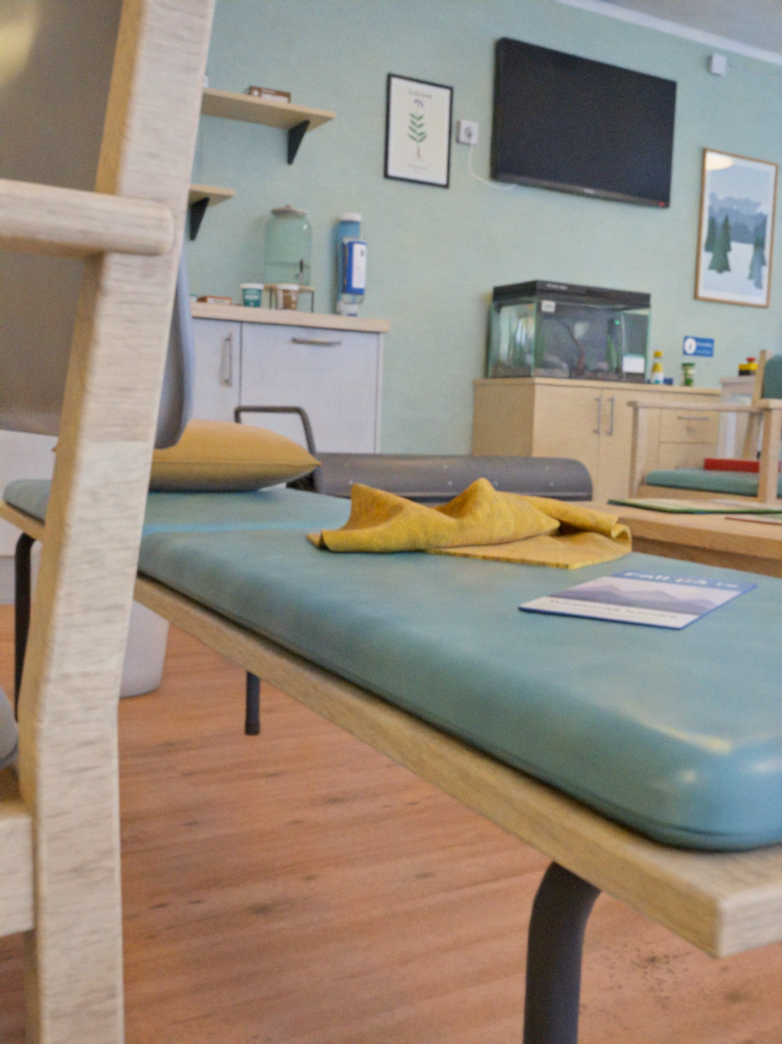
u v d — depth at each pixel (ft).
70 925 1.415
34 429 2.162
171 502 4.285
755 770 1.272
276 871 4.306
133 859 4.374
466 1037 3.190
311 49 12.637
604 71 14.522
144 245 1.359
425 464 9.029
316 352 11.052
